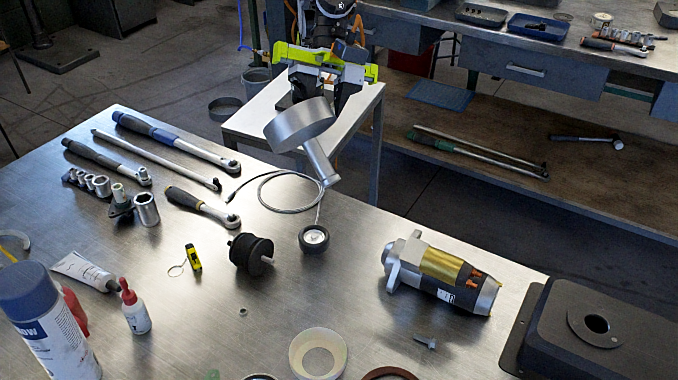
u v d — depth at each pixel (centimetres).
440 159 220.5
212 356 82.2
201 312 88.6
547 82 176.6
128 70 333.5
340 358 81.8
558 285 84.1
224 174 117.2
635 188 203.8
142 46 360.2
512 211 231.7
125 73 330.4
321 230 97.7
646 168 213.4
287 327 86.3
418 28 190.7
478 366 80.8
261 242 91.6
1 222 105.5
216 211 105.4
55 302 66.6
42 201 110.4
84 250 99.6
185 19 395.8
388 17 194.6
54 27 376.1
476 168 213.6
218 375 79.6
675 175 209.9
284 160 260.6
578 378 75.6
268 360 81.7
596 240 218.0
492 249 214.2
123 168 116.3
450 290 85.7
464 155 220.4
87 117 291.2
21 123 286.6
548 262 208.8
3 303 62.1
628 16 183.0
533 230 222.6
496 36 173.7
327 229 103.8
